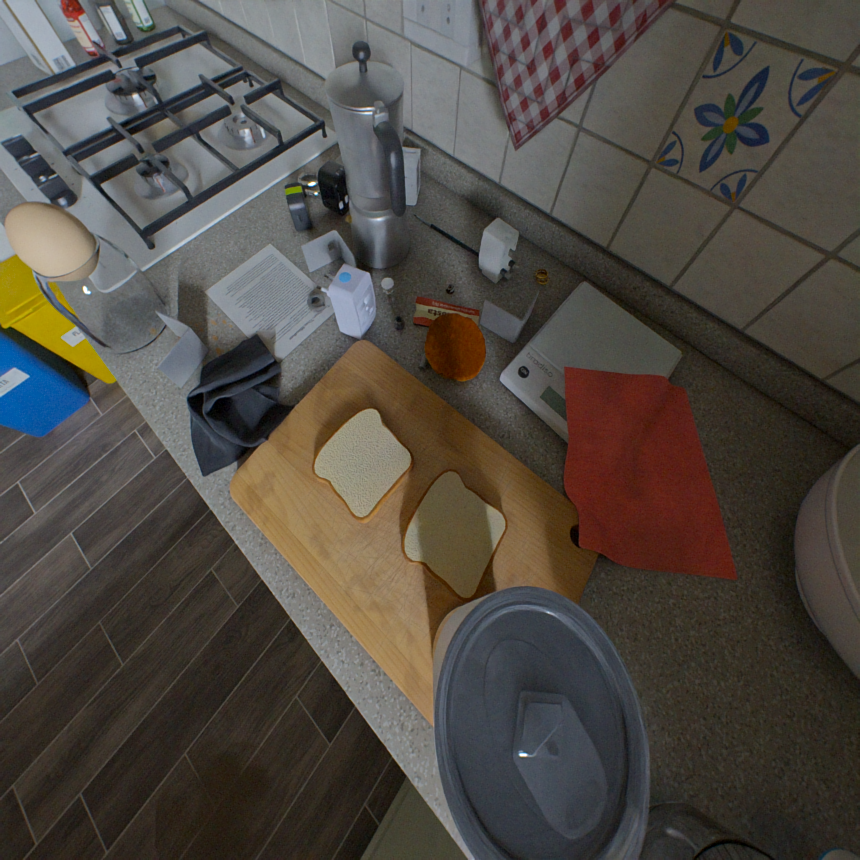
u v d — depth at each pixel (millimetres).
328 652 308
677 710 298
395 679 286
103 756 966
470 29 391
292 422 379
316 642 311
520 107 375
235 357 424
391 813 801
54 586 1135
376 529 335
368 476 344
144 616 1107
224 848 898
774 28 270
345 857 898
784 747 289
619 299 491
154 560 1175
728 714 297
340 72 355
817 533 281
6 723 989
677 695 302
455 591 303
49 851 888
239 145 604
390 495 346
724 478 385
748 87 297
